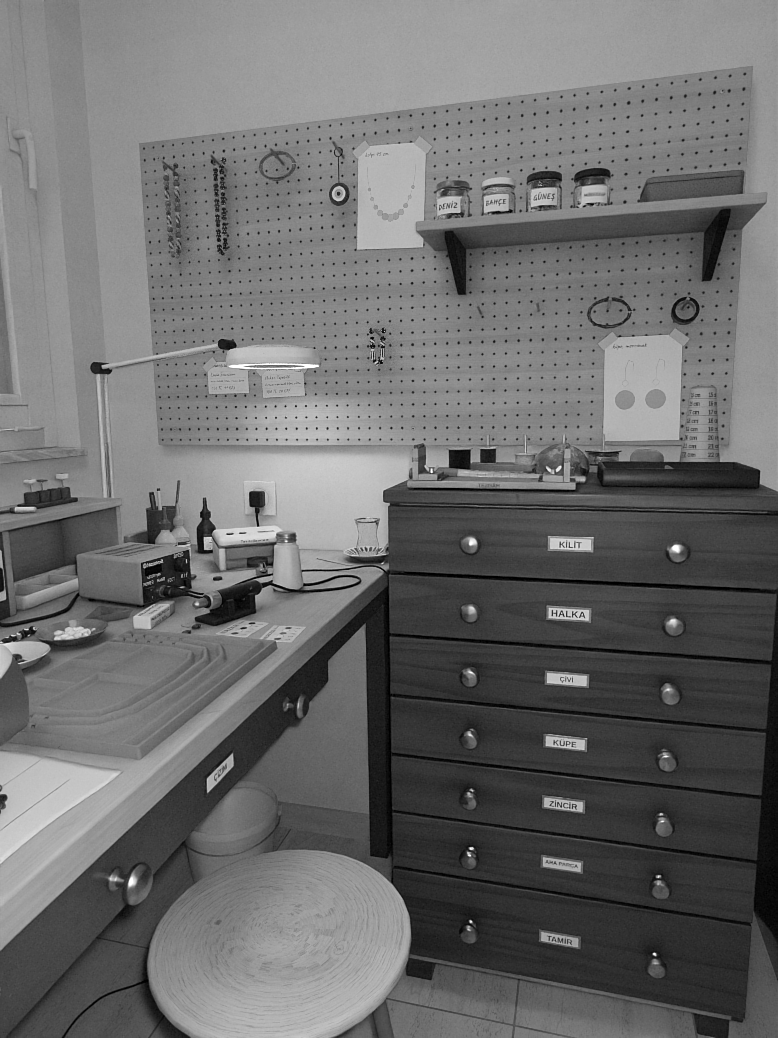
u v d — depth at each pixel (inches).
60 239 63.94
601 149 54.76
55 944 21.99
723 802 43.74
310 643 41.33
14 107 60.48
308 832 71.83
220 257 64.22
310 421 64.43
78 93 65.20
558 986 49.47
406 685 48.04
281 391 64.64
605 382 57.26
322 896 35.41
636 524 42.51
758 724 42.48
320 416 64.10
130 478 71.38
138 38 63.99
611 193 55.05
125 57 64.59
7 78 59.67
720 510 41.90
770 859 55.26
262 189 62.22
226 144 62.43
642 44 53.76
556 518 43.68
